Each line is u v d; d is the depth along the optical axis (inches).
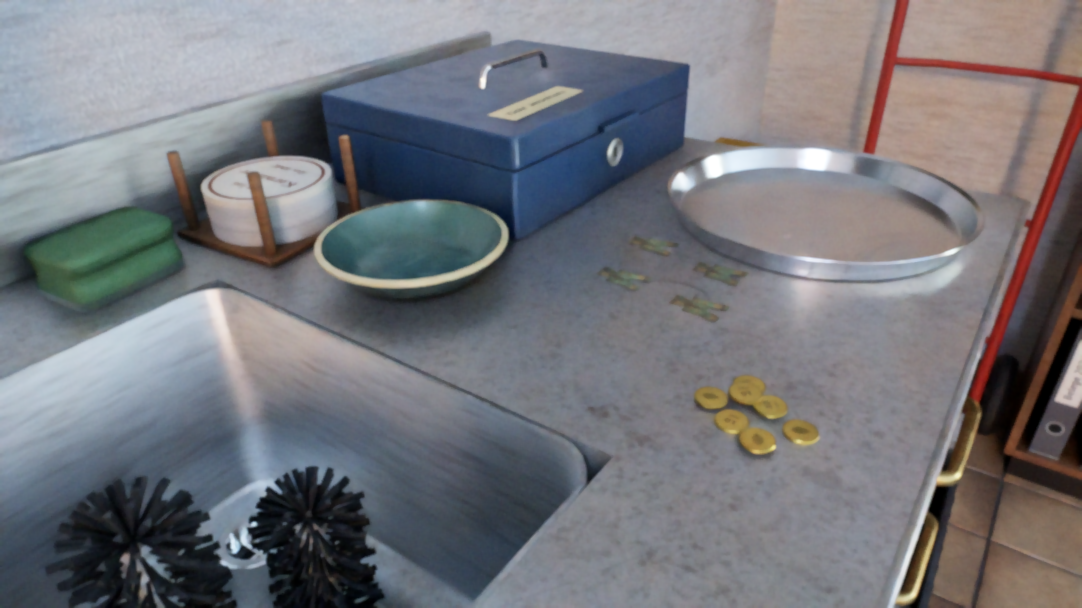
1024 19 60.29
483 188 24.36
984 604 53.86
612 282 21.99
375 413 20.24
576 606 12.45
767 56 72.84
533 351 18.97
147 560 12.86
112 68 23.64
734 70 66.84
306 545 15.84
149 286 22.27
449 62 31.48
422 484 20.44
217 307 22.33
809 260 21.25
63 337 19.91
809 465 15.24
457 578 21.65
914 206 26.13
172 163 23.85
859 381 17.66
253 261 23.52
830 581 12.79
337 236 22.89
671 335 19.50
